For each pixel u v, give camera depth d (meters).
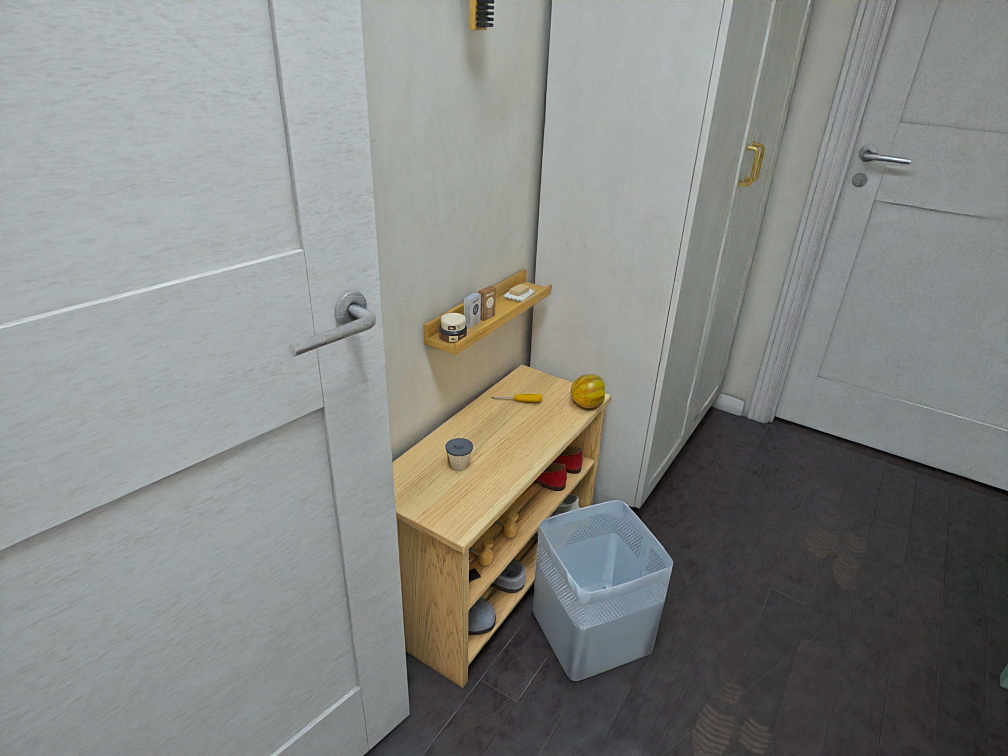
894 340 2.249
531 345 1.947
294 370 0.882
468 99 1.369
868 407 2.382
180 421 0.785
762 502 2.156
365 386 0.990
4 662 0.743
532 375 1.876
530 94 1.564
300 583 1.058
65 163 0.610
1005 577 1.905
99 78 0.605
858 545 1.998
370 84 1.128
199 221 0.722
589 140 1.582
